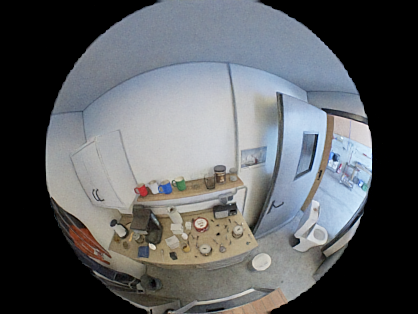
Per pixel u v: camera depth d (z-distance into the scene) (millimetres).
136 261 635
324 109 559
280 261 658
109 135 464
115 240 478
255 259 681
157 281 479
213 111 712
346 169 1246
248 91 688
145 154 724
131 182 700
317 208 636
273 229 1204
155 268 753
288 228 1167
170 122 682
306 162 1114
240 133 814
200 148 799
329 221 664
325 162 872
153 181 753
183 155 793
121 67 272
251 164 944
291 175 728
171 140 732
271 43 214
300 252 599
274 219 1016
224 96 680
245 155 893
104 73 209
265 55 364
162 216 980
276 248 915
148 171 780
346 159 1254
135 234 614
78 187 321
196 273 780
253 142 868
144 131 660
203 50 384
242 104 725
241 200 1119
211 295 398
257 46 288
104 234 436
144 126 646
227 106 714
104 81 280
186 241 711
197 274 763
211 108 701
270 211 877
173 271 774
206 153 823
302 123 548
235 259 665
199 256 562
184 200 958
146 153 724
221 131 780
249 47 318
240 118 767
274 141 913
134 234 610
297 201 995
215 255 564
